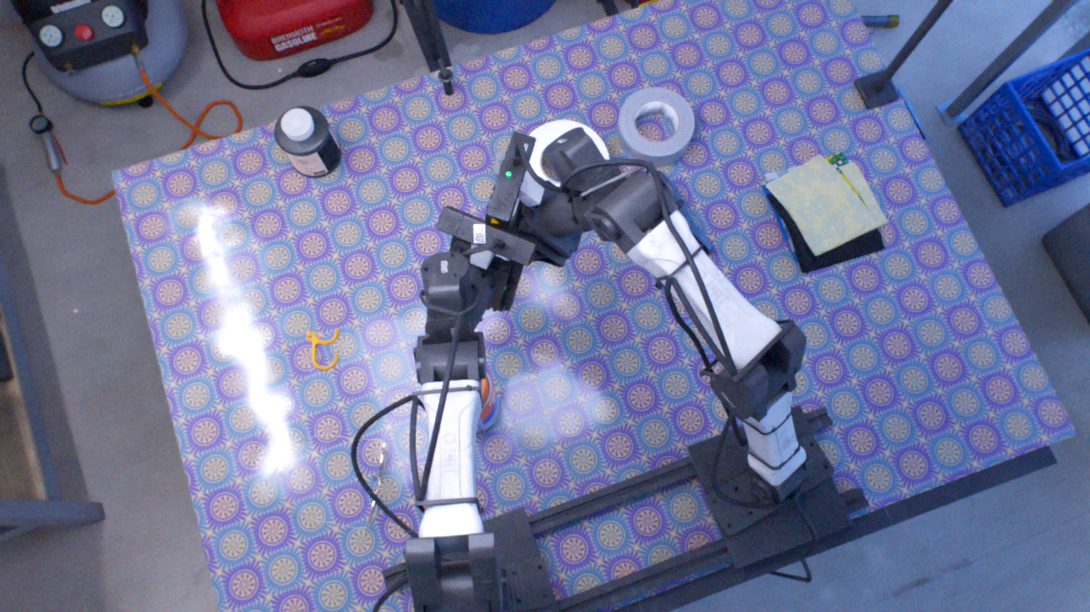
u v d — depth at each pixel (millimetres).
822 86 1510
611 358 1380
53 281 2270
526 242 1005
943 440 1349
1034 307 2272
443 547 866
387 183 1456
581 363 1377
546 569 1250
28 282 2269
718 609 2068
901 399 1366
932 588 2085
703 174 1465
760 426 1021
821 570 2093
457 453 887
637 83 1509
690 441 1346
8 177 2346
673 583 1290
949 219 1446
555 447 1342
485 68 1515
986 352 1387
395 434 1345
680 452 1341
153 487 2133
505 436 1346
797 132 1487
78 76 2225
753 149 1478
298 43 2397
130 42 2160
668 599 1287
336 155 1442
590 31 1536
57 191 2337
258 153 1469
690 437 1347
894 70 1423
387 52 2456
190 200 1445
